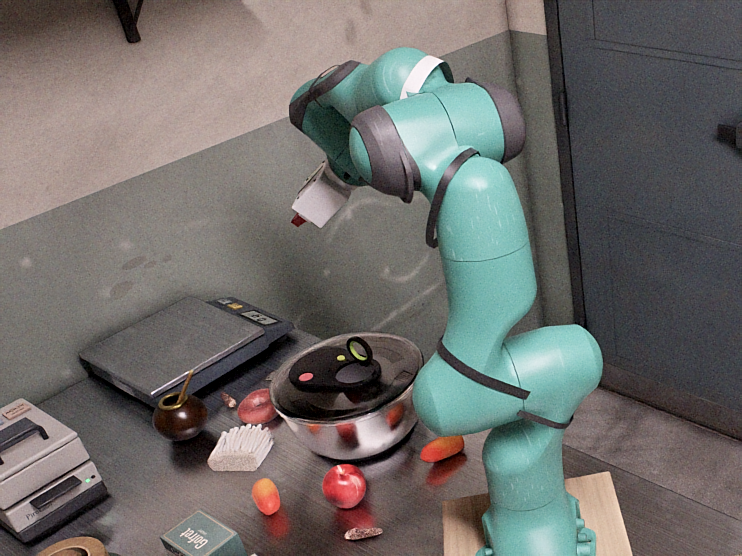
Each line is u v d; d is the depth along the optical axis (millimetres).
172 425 1555
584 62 2449
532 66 2576
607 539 1355
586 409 3044
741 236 2444
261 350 1814
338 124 1354
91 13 1613
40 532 1421
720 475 2744
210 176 1902
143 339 1776
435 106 1031
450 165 999
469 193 994
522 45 2558
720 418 2859
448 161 1024
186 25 1766
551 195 2800
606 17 2334
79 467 1451
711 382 2801
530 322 3070
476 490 1469
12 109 1550
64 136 1634
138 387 1646
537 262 3005
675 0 2193
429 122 1021
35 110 1581
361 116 1014
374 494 1472
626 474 1485
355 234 2290
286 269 2139
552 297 3049
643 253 2687
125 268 1802
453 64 2411
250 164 1975
